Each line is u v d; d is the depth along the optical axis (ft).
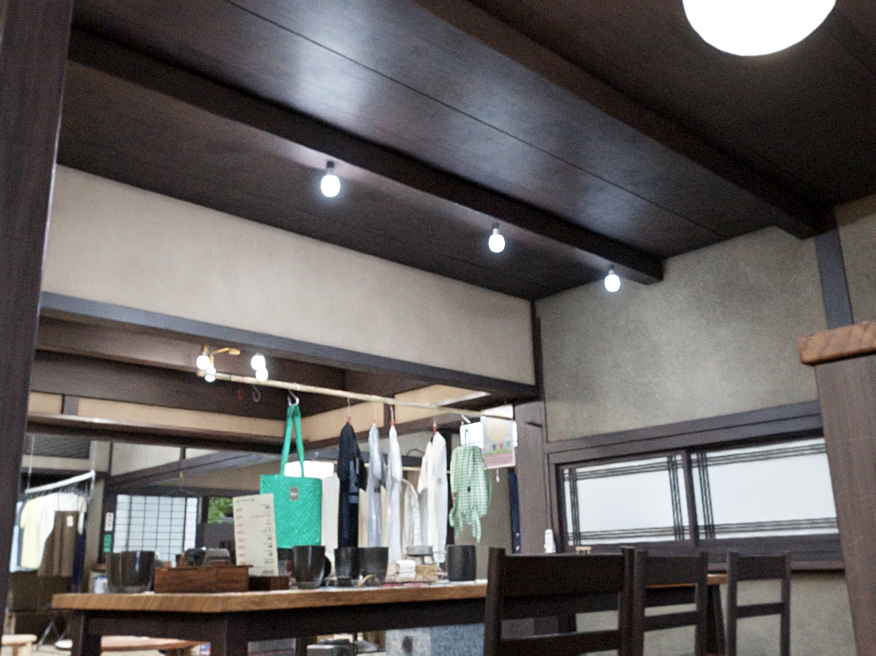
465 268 17.003
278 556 21.935
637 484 16.534
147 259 13.000
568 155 12.466
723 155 12.478
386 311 16.136
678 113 11.369
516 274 17.437
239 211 14.100
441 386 21.017
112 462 34.726
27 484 34.159
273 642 11.656
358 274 15.858
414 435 29.110
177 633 6.137
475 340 17.664
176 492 36.391
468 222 14.761
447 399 20.778
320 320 15.013
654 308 16.763
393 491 15.452
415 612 6.918
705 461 15.630
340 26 9.408
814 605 13.591
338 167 11.722
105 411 22.008
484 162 12.604
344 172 11.872
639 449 16.440
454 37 8.928
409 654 15.878
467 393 20.304
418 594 6.723
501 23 9.340
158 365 20.347
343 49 9.821
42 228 5.273
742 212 14.631
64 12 5.693
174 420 23.252
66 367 21.395
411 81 10.493
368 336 15.692
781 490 14.563
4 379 4.929
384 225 14.822
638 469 16.535
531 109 11.196
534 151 12.308
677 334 16.281
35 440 33.026
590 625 16.587
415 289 16.793
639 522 16.357
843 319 14.014
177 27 9.351
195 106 10.140
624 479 16.770
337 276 15.500
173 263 13.287
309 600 5.986
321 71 10.229
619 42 9.813
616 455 16.813
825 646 13.365
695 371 15.863
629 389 16.865
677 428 15.874
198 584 6.168
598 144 12.163
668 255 16.572
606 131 10.924
